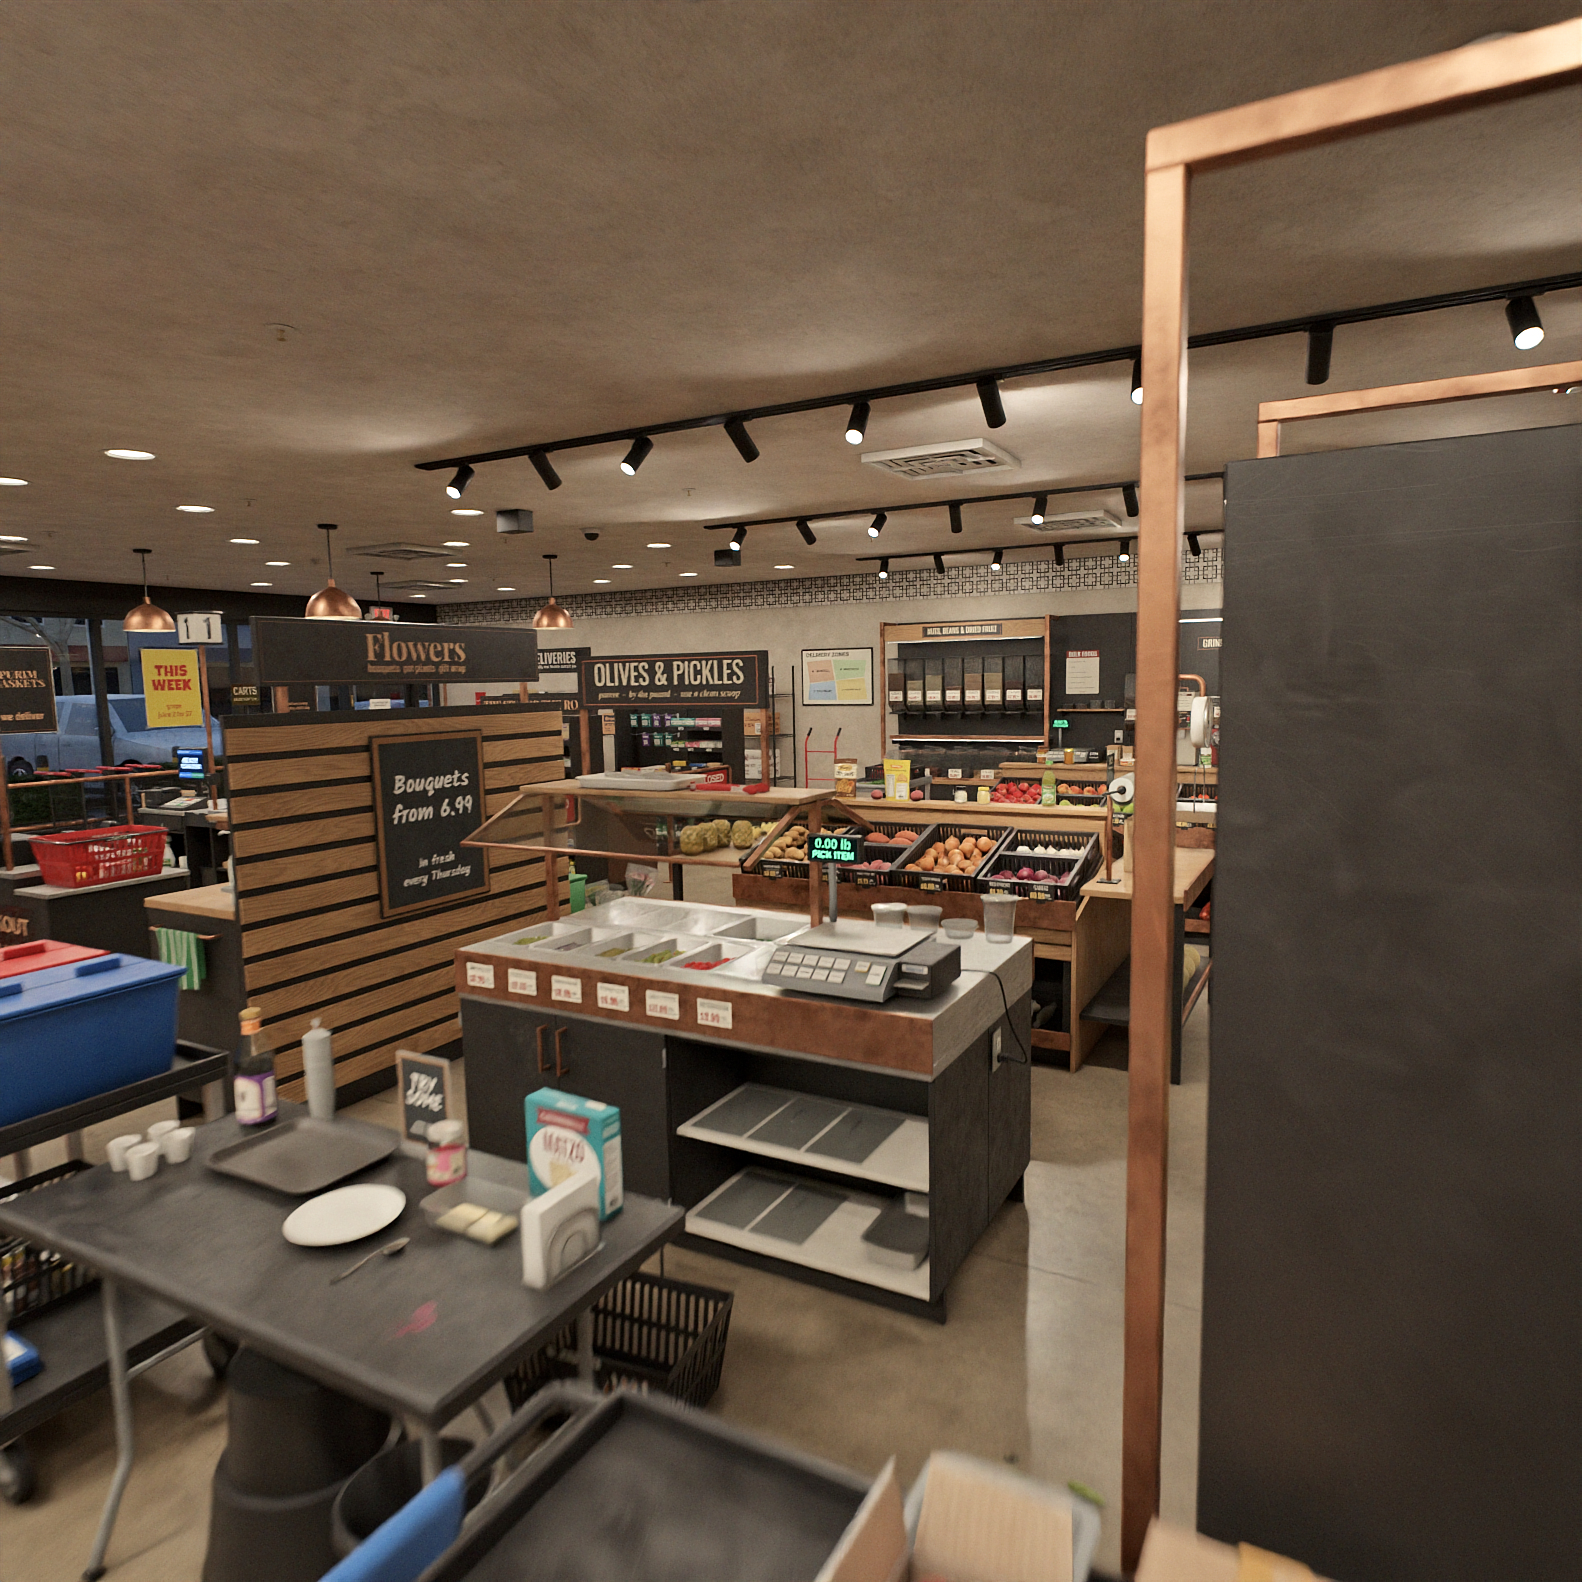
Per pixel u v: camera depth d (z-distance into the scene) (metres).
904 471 5.292
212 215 2.335
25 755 15.556
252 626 3.835
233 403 3.869
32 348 3.208
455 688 13.643
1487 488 0.679
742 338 3.248
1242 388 3.940
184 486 5.420
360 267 2.640
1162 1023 0.820
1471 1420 0.745
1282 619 0.746
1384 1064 0.746
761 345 3.320
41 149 2.037
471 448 4.682
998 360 3.528
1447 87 0.668
